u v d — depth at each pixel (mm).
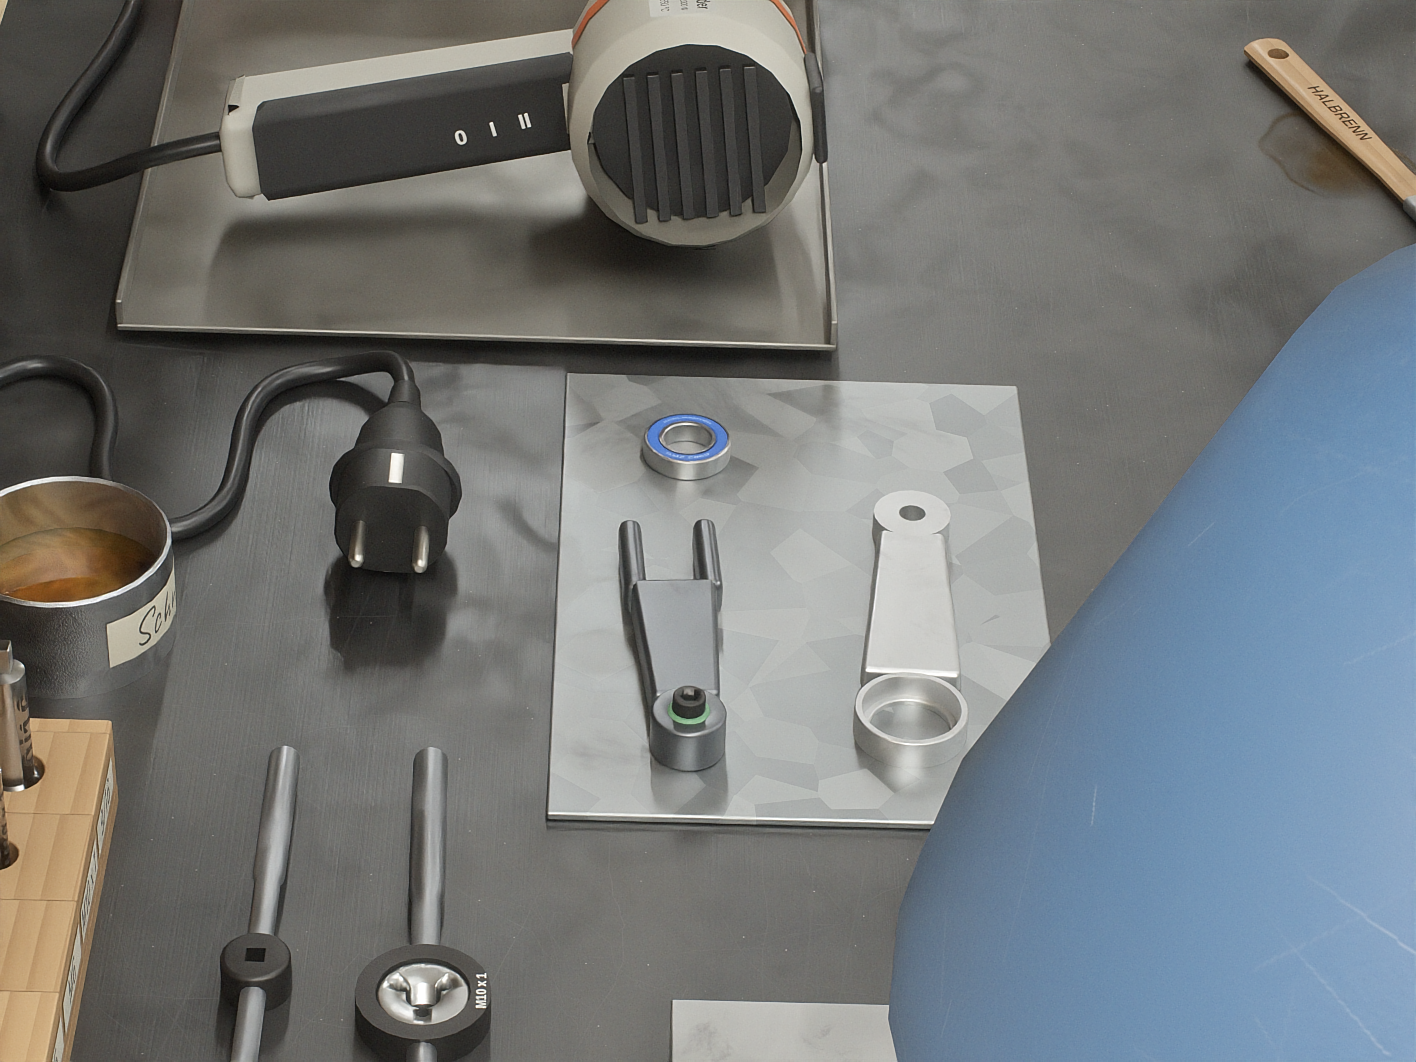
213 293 1228
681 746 1040
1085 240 1288
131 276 1228
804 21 1394
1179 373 1223
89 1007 965
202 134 1311
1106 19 1418
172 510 1141
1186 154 1338
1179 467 1180
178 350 1212
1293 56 1387
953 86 1371
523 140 1254
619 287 1241
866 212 1298
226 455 1166
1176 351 1234
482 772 1047
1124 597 409
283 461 1164
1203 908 378
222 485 1142
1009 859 411
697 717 1042
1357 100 1374
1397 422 374
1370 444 374
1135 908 386
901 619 1092
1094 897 393
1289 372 392
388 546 1111
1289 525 375
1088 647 414
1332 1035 367
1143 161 1333
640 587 1093
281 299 1227
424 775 1030
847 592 1116
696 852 1023
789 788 1042
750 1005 941
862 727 1053
